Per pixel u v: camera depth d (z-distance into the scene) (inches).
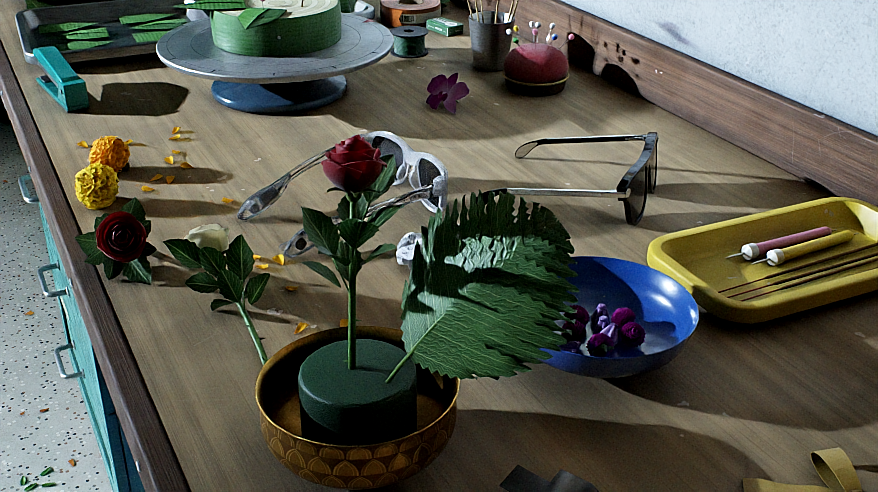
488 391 27.54
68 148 42.26
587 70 51.82
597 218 36.87
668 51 45.70
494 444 25.57
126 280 32.66
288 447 22.85
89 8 58.67
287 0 47.13
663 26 46.55
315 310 31.14
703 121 44.48
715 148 42.80
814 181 39.37
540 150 42.46
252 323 29.48
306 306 31.34
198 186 39.04
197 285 30.56
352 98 47.87
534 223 22.07
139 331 30.02
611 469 24.76
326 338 26.15
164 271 33.20
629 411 26.80
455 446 25.48
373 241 35.16
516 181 39.68
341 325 30.29
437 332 22.56
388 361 24.40
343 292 32.10
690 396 27.41
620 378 28.12
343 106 46.91
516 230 22.08
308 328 30.24
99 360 30.67
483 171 40.51
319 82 47.56
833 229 36.03
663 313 29.87
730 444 25.64
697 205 37.90
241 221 36.44
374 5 62.65
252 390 27.49
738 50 42.51
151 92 48.39
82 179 36.70
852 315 31.13
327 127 44.58
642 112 46.53
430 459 23.38
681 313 29.29
